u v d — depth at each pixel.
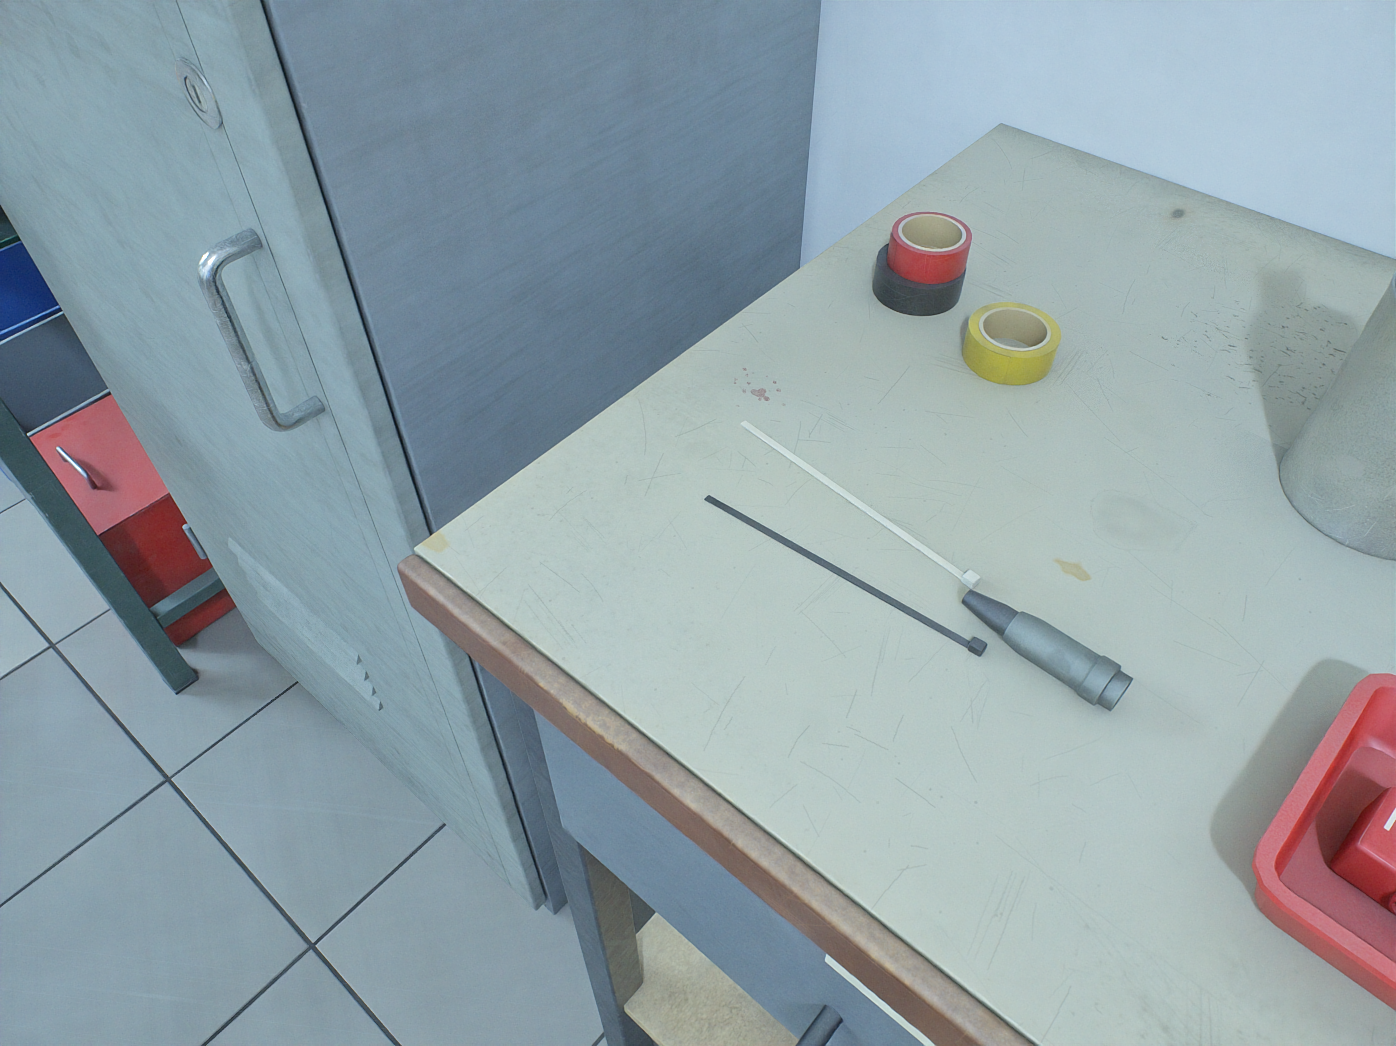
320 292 0.526
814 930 0.349
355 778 1.354
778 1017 0.503
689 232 0.743
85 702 1.438
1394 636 0.410
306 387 0.632
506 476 0.719
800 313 0.559
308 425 0.674
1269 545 0.443
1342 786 0.363
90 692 1.450
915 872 0.345
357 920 1.227
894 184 0.802
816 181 0.854
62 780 1.356
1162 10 0.600
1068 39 0.647
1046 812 0.359
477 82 0.531
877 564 0.437
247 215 0.532
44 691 1.450
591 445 0.489
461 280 0.592
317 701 1.435
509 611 0.422
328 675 1.199
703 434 0.494
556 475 0.476
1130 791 0.365
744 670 0.401
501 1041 1.134
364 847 1.288
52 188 0.763
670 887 0.499
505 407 0.680
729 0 0.651
